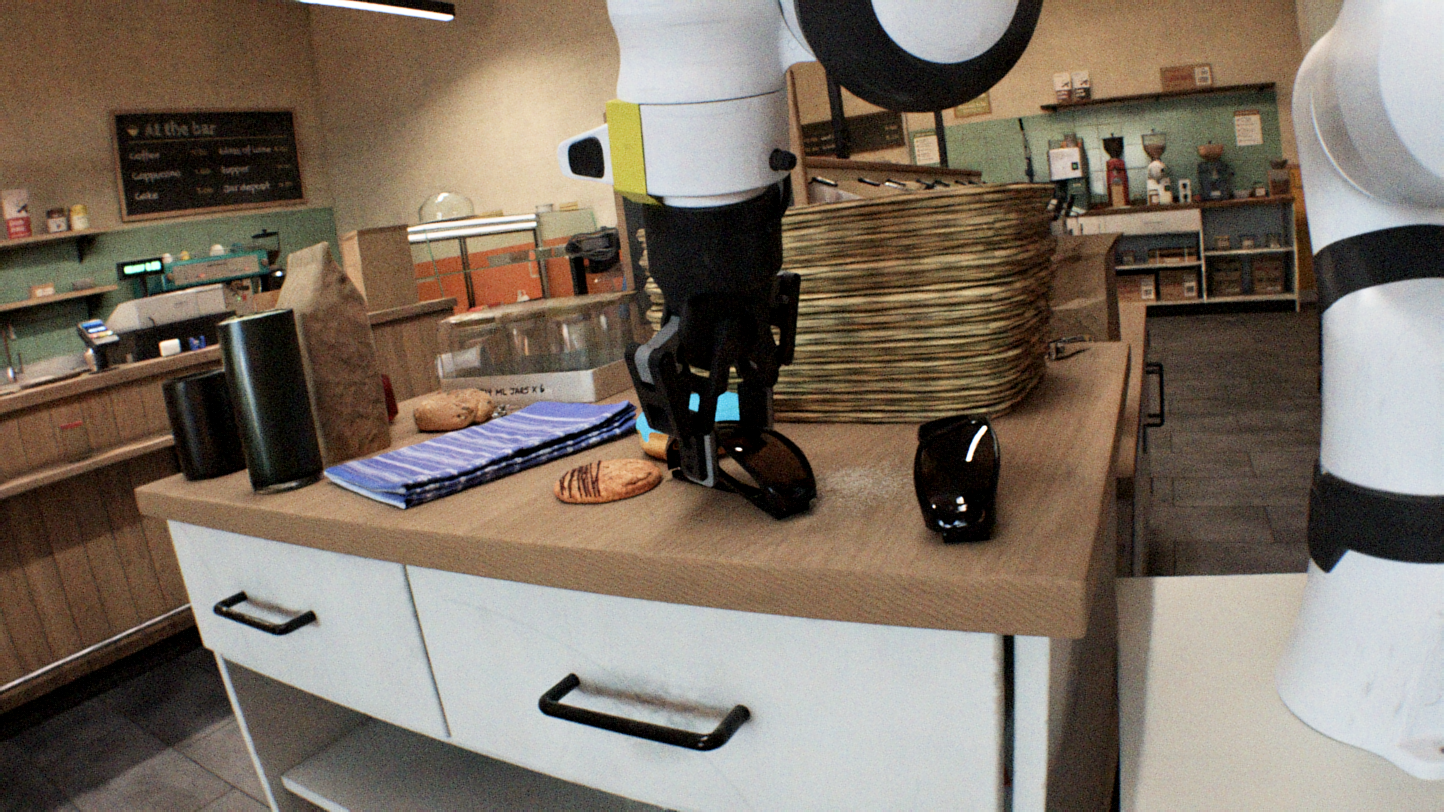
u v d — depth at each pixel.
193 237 4.503
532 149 4.495
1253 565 2.001
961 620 0.365
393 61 4.868
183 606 2.253
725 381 0.473
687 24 0.365
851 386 0.649
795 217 0.630
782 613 0.410
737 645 0.443
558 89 4.325
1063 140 6.695
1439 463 0.324
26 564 1.869
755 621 0.434
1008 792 0.717
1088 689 0.604
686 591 0.435
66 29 3.690
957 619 0.365
